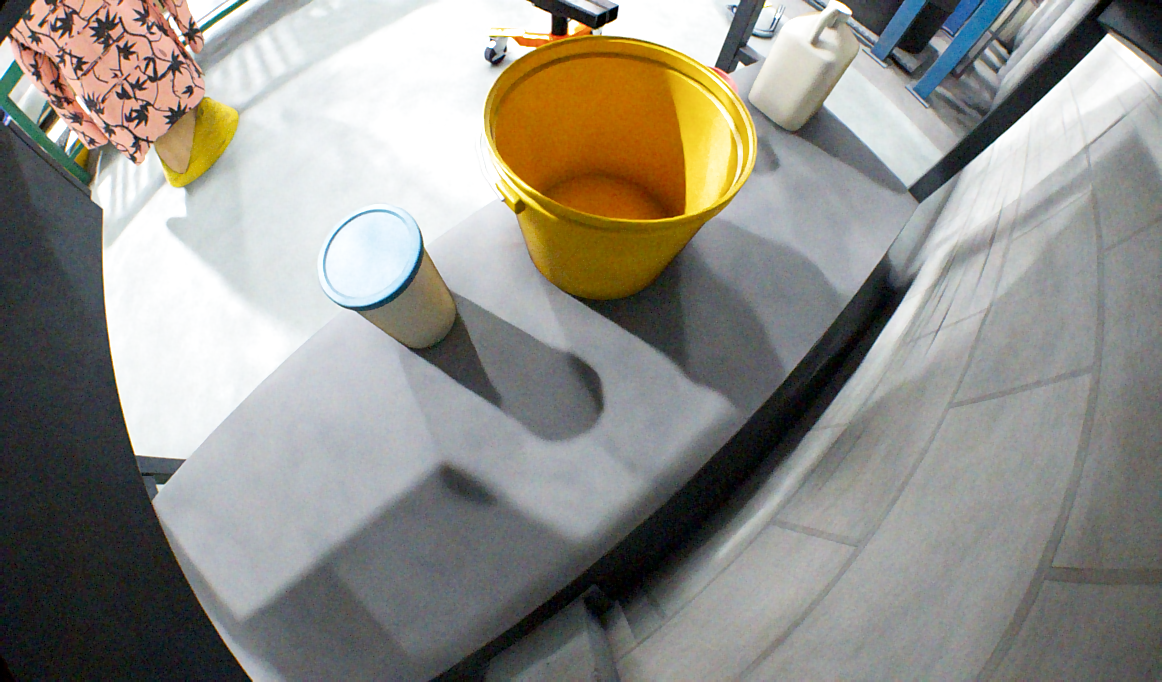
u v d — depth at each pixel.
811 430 0.660
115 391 0.160
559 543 0.478
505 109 0.404
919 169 1.031
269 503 0.444
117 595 0.081
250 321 0.707
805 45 0.542
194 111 0.693
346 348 0.522
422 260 0.393
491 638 0.430
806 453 0.600
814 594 0.308
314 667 0.377
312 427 0.485
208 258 0.736
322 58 0.955
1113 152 0.237
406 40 0.988
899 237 0.925
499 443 0.508
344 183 0.821
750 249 0.624
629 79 0.463
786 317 0.596
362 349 0.524
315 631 0.397
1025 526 0.162
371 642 0.406
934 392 0.411
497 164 0.360
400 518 0.466
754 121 0.716
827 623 0.260
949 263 0.663
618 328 0.566
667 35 1.070
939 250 0.773
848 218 0.670
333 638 0.399
